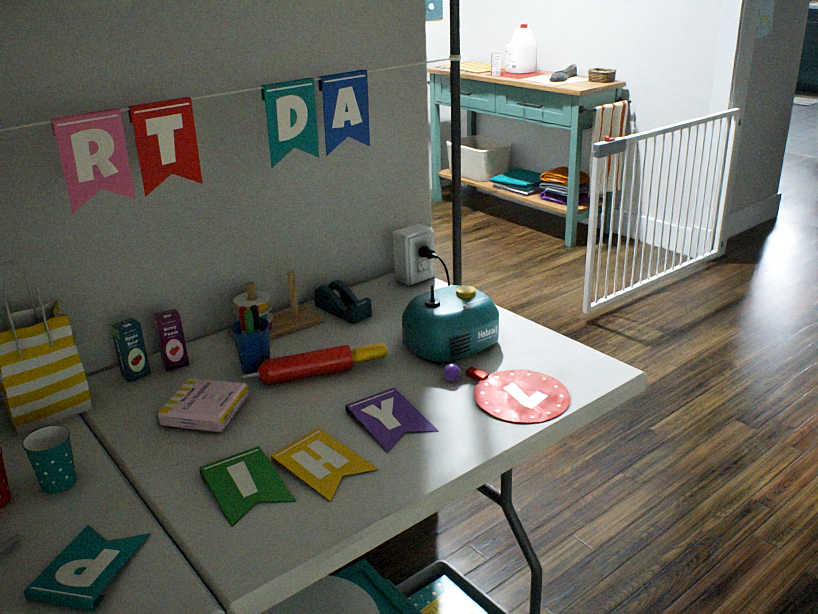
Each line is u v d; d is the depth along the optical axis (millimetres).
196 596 1014
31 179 1395
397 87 1850
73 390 1411
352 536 1110
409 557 2078
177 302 1662
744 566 1997
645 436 2540
